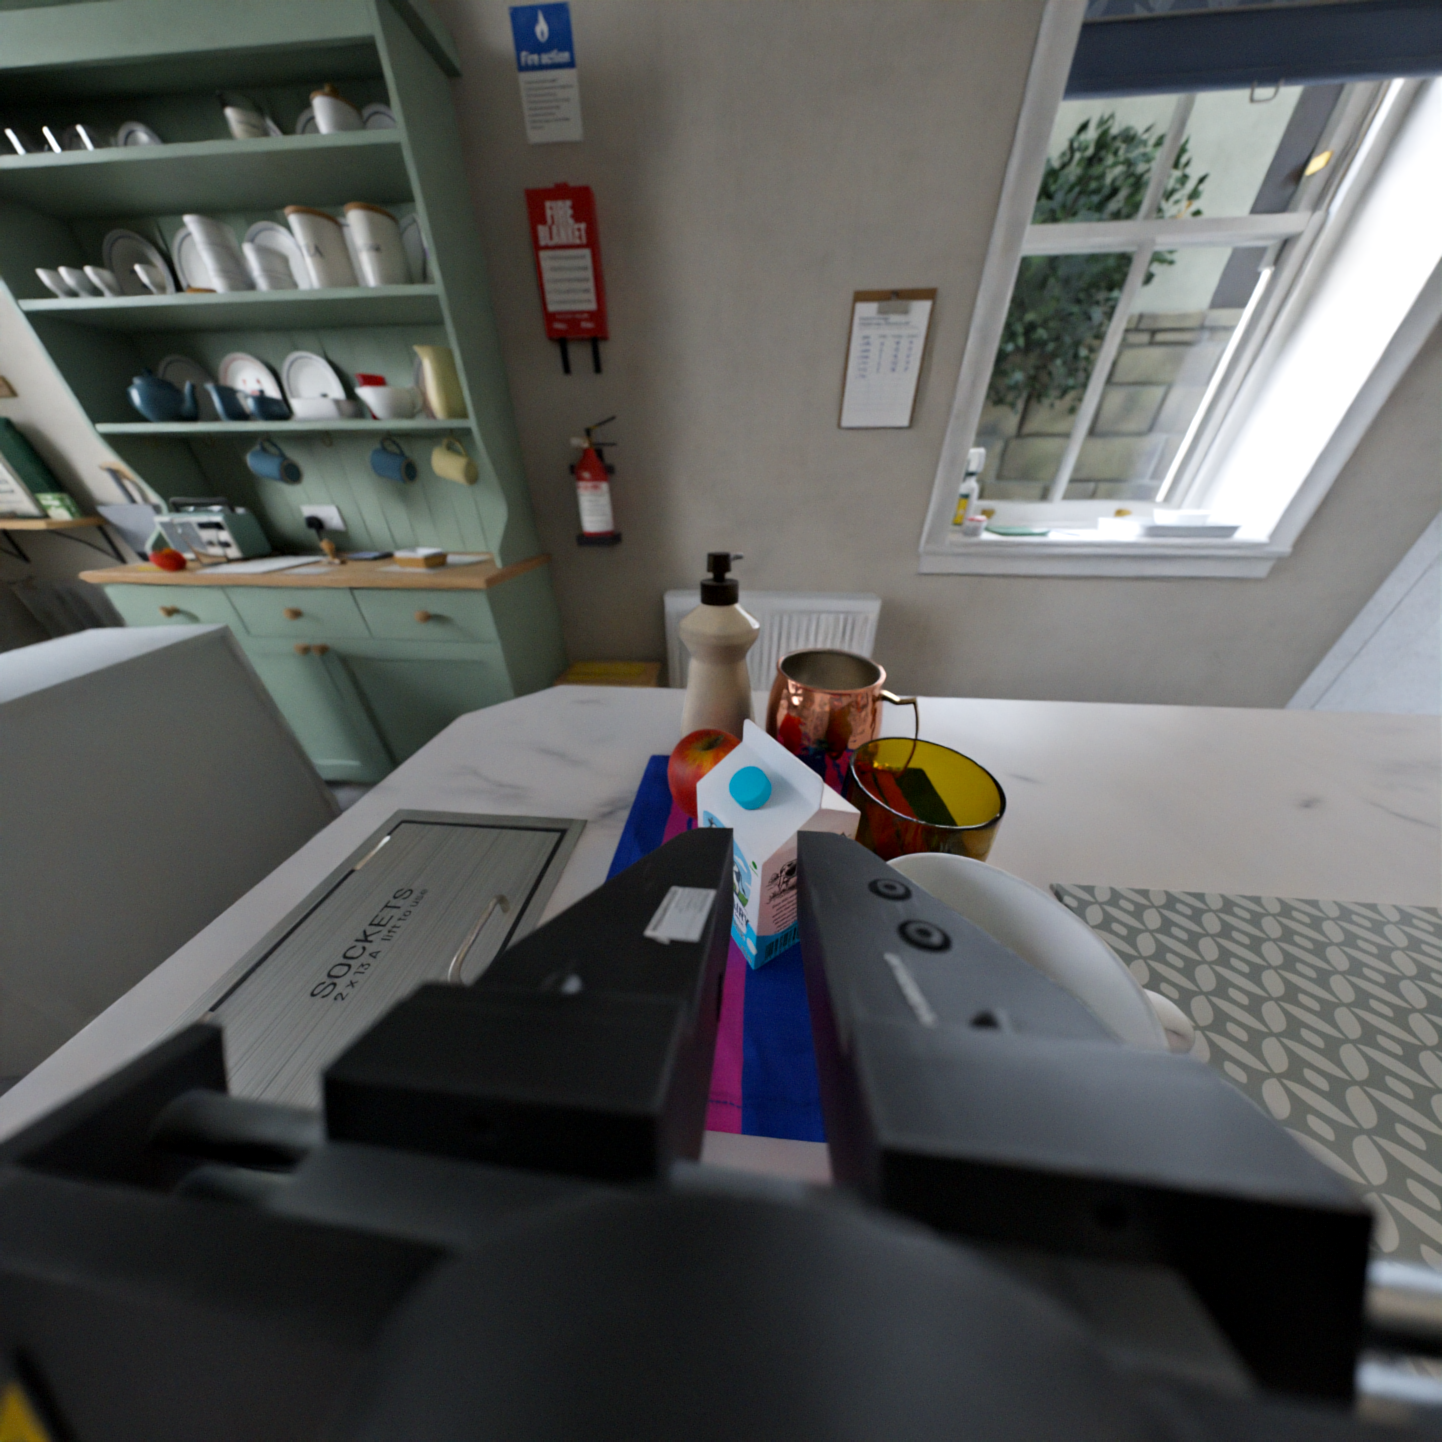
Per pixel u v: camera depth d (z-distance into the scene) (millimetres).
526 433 1390
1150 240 1254
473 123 1058
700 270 1159
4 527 1498
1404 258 1085
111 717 943
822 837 111
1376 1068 172
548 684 1604
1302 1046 179
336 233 1050
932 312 1154
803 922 97
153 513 1567
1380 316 1123
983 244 1090
